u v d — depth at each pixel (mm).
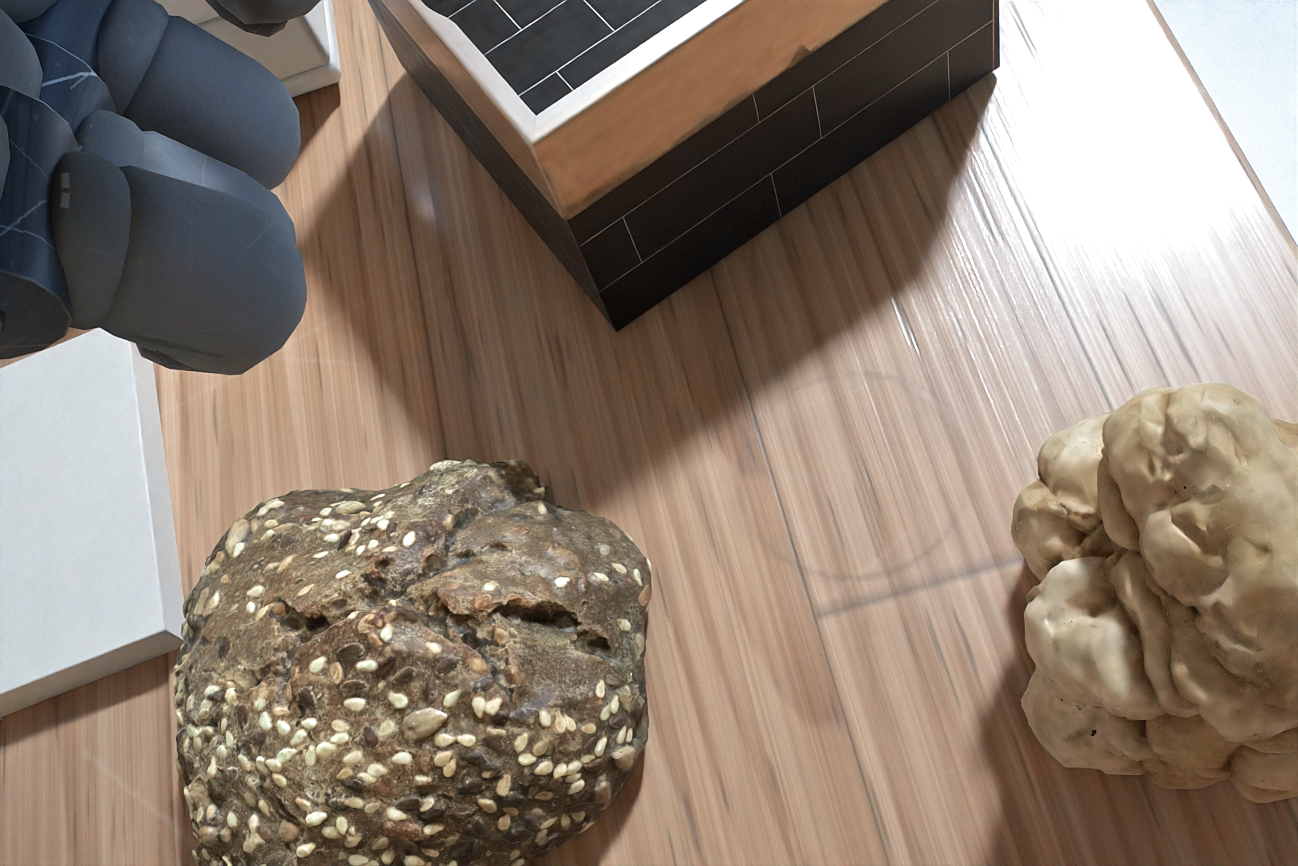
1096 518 238
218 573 301
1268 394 291
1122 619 225
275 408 351
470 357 345
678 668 293
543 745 261
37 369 361
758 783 277
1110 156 328
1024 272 319
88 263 76
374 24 411
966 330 315
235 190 102
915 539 294
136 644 315
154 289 79
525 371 339
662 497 313
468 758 258
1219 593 207
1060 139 334
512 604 271
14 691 317
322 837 259
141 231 78
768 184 326
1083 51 345
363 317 359
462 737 259
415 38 325
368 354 353
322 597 274
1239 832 252
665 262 325
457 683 261
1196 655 213
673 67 276
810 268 333
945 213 332
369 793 258
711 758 282
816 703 282
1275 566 201
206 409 356
